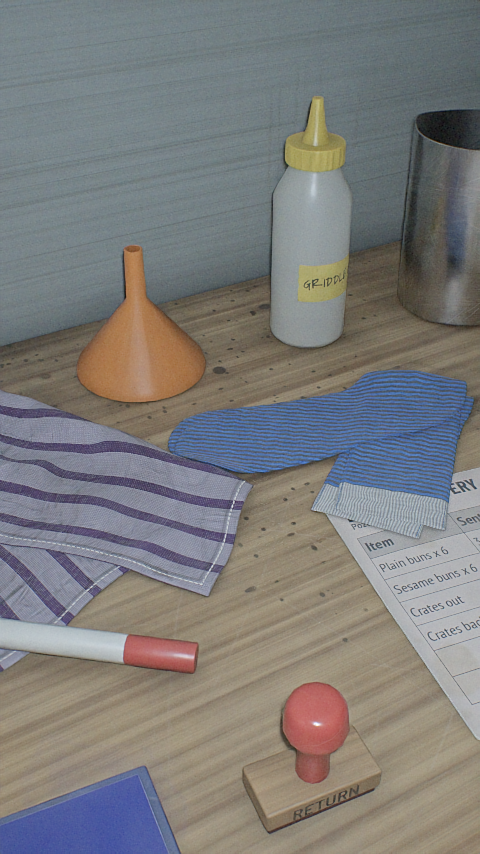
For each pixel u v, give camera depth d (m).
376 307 0.913
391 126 0.953
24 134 0.768
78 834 0.460
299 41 0.850
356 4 0.859
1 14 0.711
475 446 0.734
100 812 0.469
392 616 0.592
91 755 0.511
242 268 0.952
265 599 0.604
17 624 0.556
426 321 0.891
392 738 0.520
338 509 0.667
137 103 0.803
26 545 0.638
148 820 0.466
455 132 0.881
